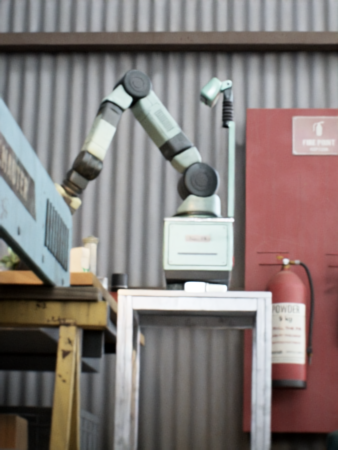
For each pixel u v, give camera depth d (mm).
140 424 5526
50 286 2933
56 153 5882
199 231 3800
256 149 5707
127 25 6044
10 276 3620
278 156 5693
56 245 2946
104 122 3895
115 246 5744
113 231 5768
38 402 5575
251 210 5631
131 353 4004
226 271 3773
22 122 5931
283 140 5712
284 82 5916
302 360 5268
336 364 5423
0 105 2295
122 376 3609
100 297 2971
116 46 5934
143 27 6038
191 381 5567
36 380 5609
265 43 5868
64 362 2863
